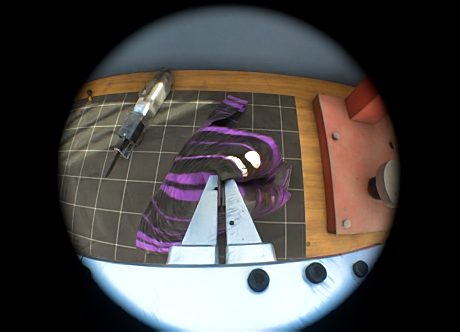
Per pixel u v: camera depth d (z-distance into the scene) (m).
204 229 0.079
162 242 0.234
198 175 0.136
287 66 0.374
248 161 0.138
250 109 0.352
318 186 0.307
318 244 0.278
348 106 0.315
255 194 0.153
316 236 0.282
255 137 0.183
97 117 0.350
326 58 0.331
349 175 0.282
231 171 0.119
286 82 0.377
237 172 0.122
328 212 0.285
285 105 0.357
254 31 0.292
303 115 0.351
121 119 0.346
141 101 0.311
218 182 0.115
